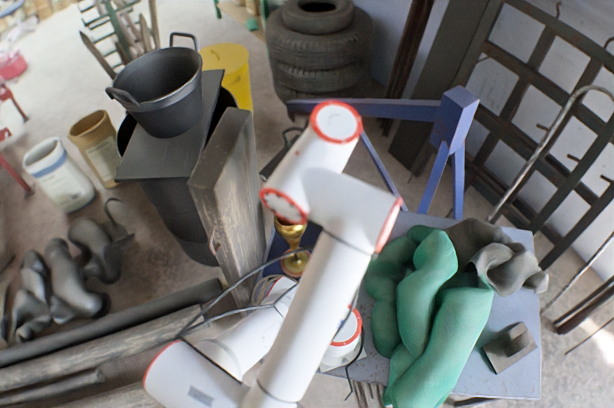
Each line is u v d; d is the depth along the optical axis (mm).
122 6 2187
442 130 1276
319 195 478
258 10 3237
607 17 1116
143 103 1129
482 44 1612
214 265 1971
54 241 1814
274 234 1260
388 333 964
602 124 1243
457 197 1656
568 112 1364
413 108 1386
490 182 1888
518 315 1036
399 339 979
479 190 1904
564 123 1430
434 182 1405
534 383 903
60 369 1526
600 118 1322
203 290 1798
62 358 1539
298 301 482
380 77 2832
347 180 485
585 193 1475
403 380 856
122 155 1411
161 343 1662
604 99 1337
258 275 1177
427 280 913
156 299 1784
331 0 2339
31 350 1588
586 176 1626
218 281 1907
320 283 468
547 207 1581
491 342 985
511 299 1071
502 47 1725
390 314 981
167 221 1651
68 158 2022
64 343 1634
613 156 1422
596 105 1392
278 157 714
